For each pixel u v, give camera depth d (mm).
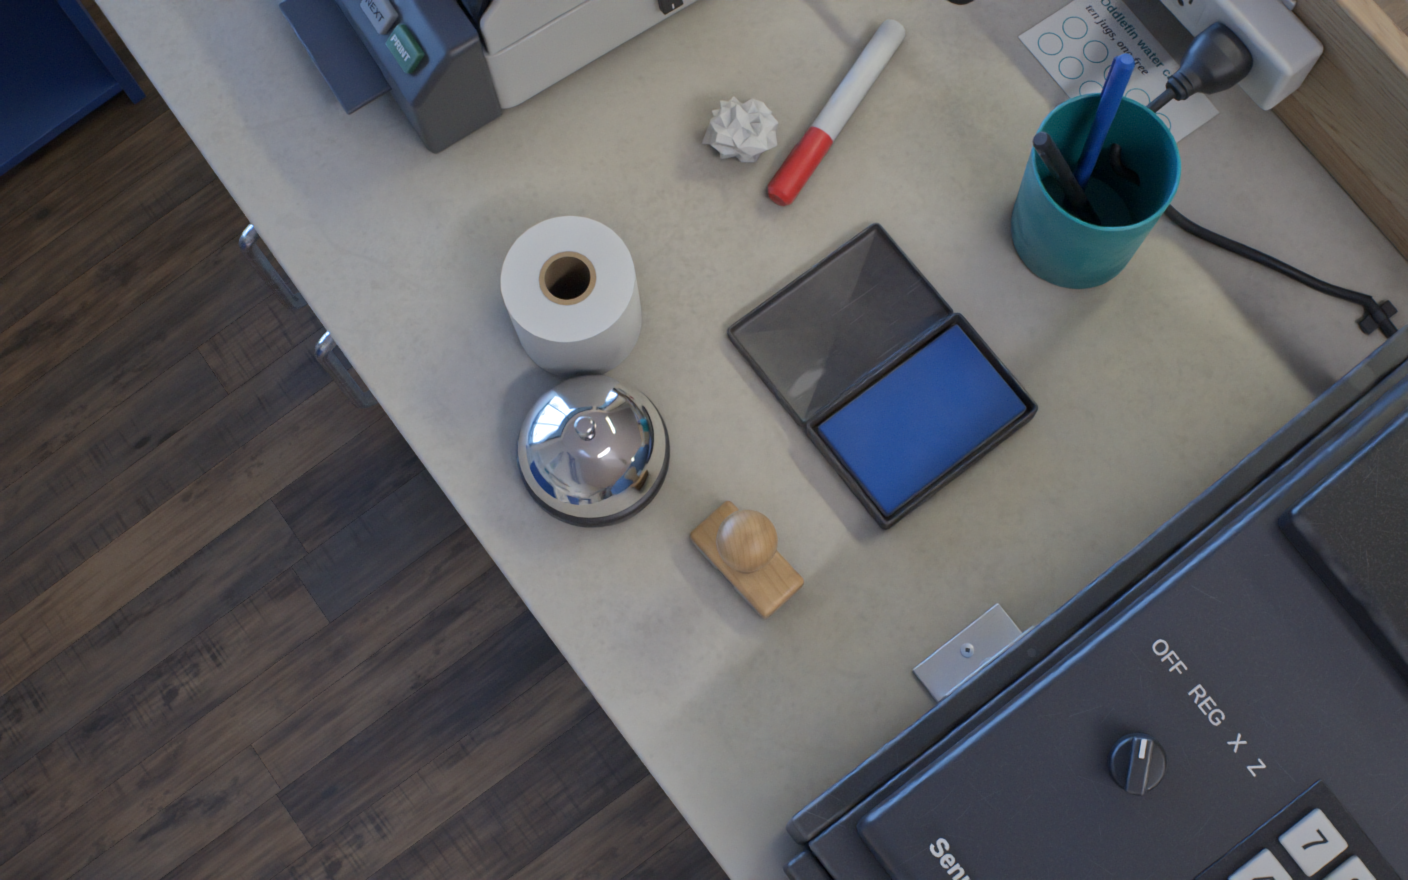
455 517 1842
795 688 887
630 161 969
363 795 1765
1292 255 943
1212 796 697
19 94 1931
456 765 1771
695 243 954
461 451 926
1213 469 911
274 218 967
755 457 921
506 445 926
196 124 984
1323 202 951
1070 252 886
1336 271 939
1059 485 911
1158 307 937
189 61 996
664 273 950
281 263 960
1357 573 676
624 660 894
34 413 1888
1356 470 687
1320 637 694
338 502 1850
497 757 1772
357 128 980
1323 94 908
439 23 885
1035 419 922
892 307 938
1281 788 691
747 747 880
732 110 939
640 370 935
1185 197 954
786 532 909
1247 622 702
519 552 911
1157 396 923
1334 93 898
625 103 979
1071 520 906
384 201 967
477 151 973
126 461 1870
